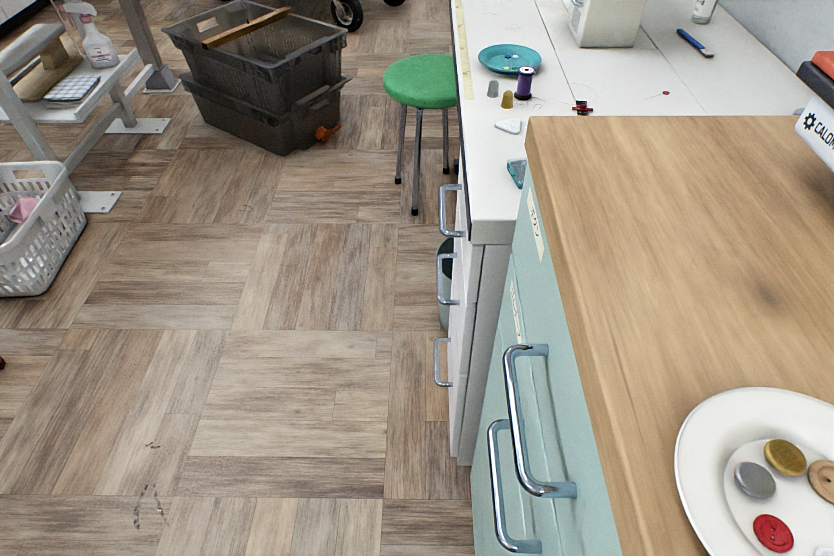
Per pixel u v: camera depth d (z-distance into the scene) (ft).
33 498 3.589
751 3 3.080
